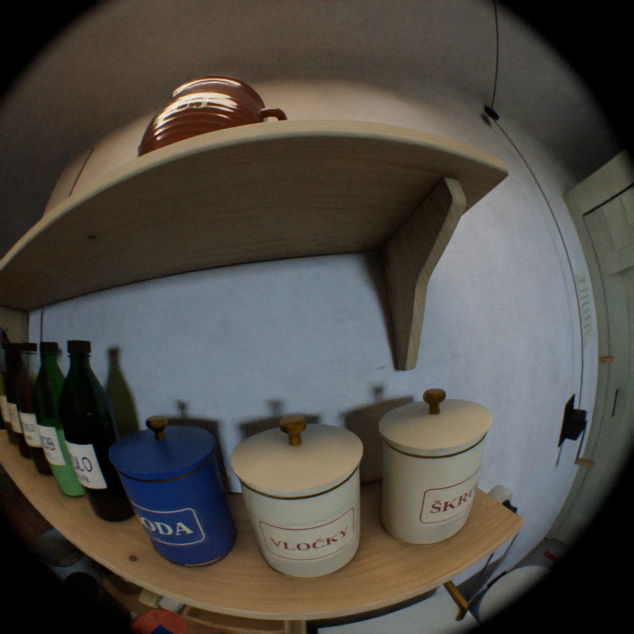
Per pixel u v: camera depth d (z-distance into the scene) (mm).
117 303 285
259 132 99
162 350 274
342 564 94
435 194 147
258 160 117
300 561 90
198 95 125
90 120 305
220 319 283
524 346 275
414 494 118
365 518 164
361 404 265
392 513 131
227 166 117
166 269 266
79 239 136
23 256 104
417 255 197
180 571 73
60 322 277
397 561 87
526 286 297
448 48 203
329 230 225
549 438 228
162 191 123
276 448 153
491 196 335
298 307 286
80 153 376
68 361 264
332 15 190
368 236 246
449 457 110
